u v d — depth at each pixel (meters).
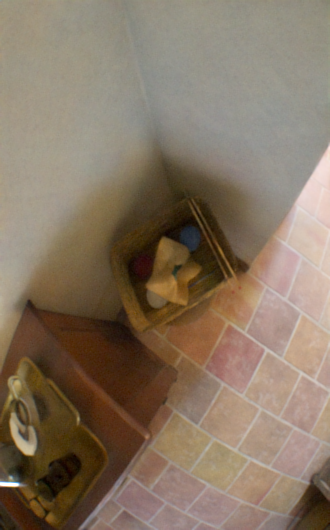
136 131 0.561
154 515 0.806
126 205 0.701
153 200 0.861
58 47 0.238
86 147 0.431
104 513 0.814
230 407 0.967
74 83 0.313
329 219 1.155
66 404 0.342
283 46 0.218
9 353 0.392
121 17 0.298
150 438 0.328
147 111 0.554
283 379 0.967
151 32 0.320
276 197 0.526
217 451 0.906
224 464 0.879
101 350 0.601
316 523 0.521
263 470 0.834
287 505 0.722
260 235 0.742
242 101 0.360
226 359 1.037
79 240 0.558
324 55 0.184
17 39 0.165
